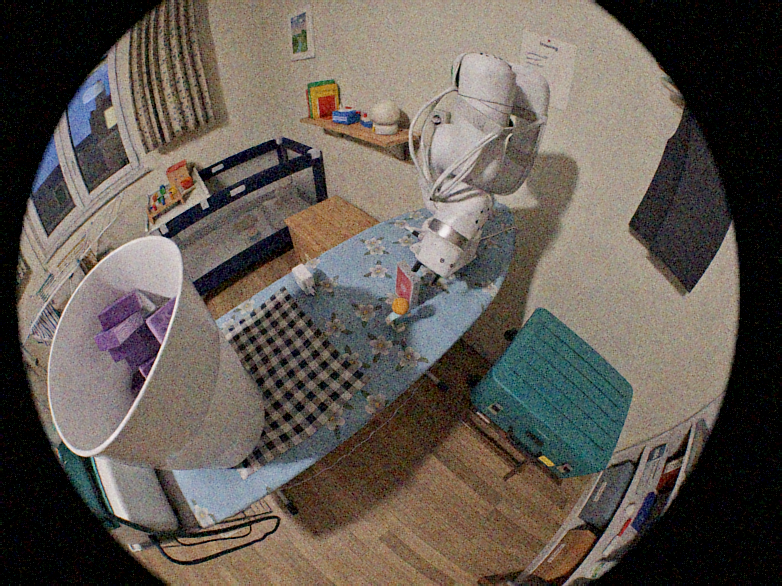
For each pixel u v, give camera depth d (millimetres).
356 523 883
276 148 1872
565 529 658
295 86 1351
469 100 265
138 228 1398
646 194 382
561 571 400
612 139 422
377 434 1179
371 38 766
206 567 556
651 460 500
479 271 630
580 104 437
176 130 1130
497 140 286
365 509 932
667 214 328
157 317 268
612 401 557
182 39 688
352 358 489
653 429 585
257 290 1754
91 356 217
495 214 795
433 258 430
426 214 779
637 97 271
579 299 785
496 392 674
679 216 295
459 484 996
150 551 452
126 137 960
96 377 217
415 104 875
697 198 218
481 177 336
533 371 660
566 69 393
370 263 645
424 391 1322
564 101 469
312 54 1029
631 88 269
